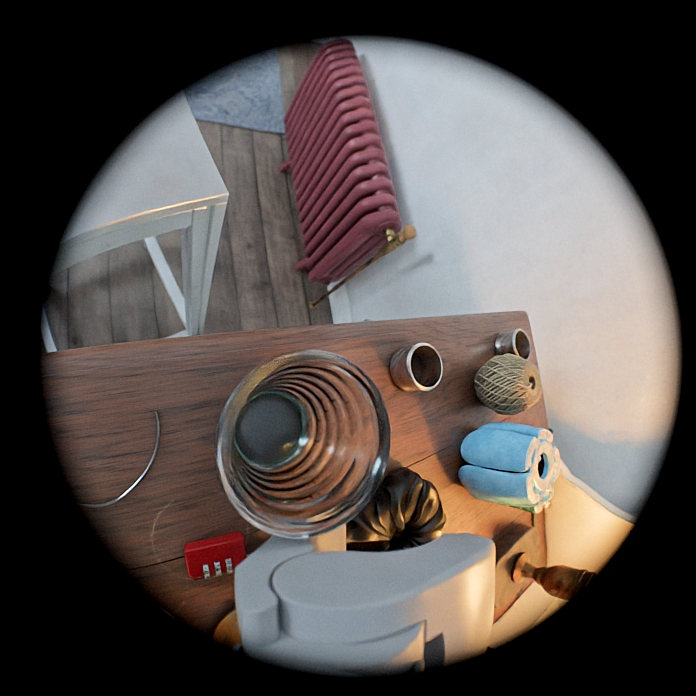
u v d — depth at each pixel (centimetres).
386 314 106.3
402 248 94.4
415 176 84.6
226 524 17.6
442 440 29.0
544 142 52.1
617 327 47.7
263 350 20.6
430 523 24.1
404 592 8.0
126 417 15.5
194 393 17.8
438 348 30.5
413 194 86.6
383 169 79.5
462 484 28.7
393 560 10.3
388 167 86.4
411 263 91.9
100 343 87.8
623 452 48.3
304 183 109.4
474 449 27.6
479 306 73.2
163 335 99.5
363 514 20.7
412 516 23.1
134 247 96.8
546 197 54.7
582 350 53.8
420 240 87.2
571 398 56.7
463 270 75.8
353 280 122.4
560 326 57.0
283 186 133.9
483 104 61.2
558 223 53.8
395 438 25.8
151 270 99.5
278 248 128.6
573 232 51.7
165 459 16.3
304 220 117.4
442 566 9.6
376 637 7.2
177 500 16.3
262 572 9.2
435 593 8.6
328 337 23.9
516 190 59.9
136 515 14.9
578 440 56.0
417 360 28.6
